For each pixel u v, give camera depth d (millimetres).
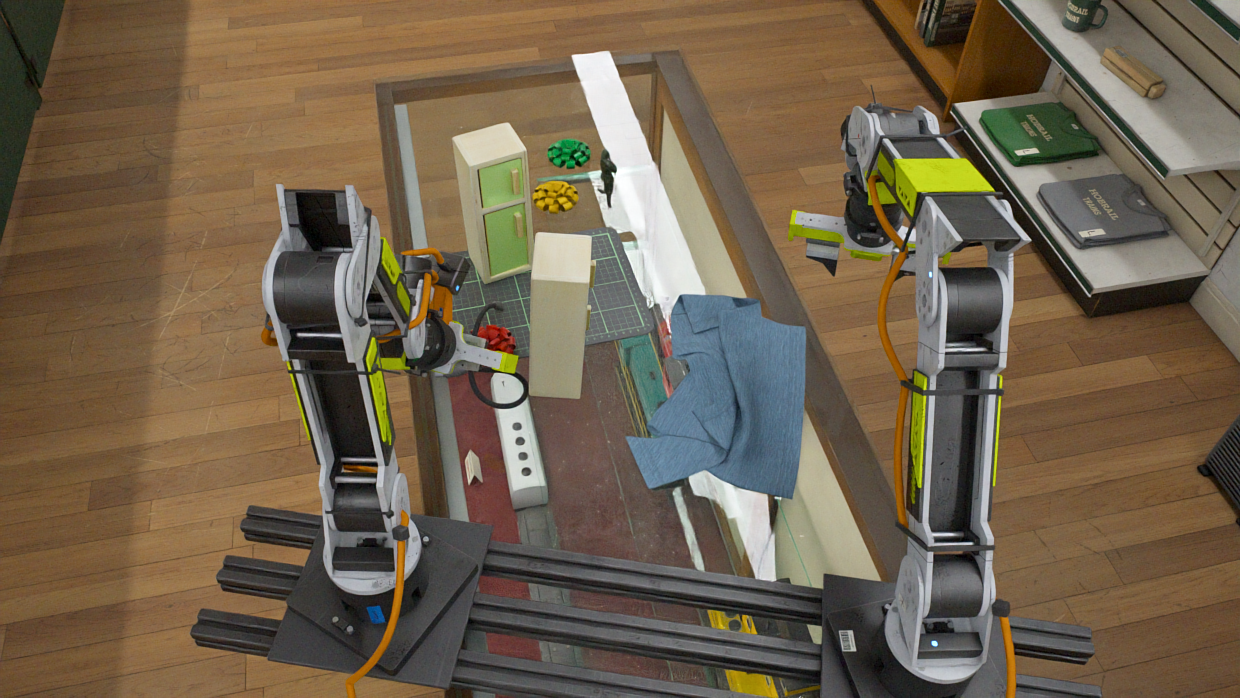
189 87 3337
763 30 3622
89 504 2256
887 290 898
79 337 2590
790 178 3064
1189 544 2228
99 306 2664
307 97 3307
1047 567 2185
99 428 2398
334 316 765
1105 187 2815
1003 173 2917
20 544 2186
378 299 988
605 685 991
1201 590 2153
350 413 905
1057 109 3063
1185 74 2578
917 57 3365
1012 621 1037
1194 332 2659
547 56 3489
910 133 1004
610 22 3643
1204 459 2384
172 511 2247
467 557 1054
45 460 2334
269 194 2977
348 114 3248
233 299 2688
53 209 2920
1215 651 2061
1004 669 996
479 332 1299
